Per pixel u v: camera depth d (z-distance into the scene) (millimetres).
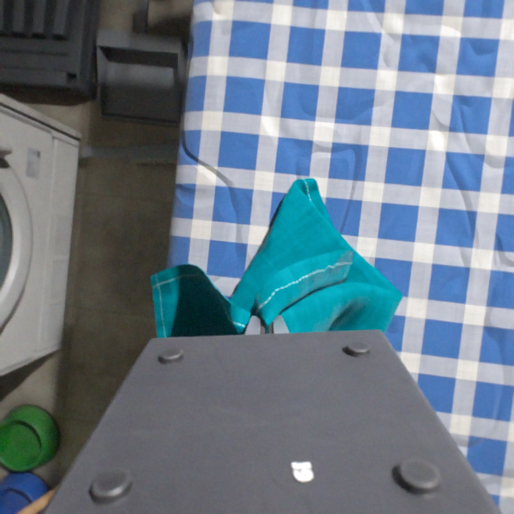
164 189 1198
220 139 281
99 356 1235
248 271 272
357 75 276
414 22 271
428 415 81
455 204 272
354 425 79
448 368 276
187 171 288
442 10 270
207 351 113
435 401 277
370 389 91
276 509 62
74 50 1111
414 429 78
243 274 275
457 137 271
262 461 71
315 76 279
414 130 274
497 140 268
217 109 281
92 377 1239
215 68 281
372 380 95
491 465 275
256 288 270
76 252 1233
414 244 276
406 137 274
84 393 1243
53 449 1239
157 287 300
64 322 1244
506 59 266
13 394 1268
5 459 1227
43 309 1122
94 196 1222
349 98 277
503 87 267
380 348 109
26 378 1262
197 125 285
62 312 1215
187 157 288
